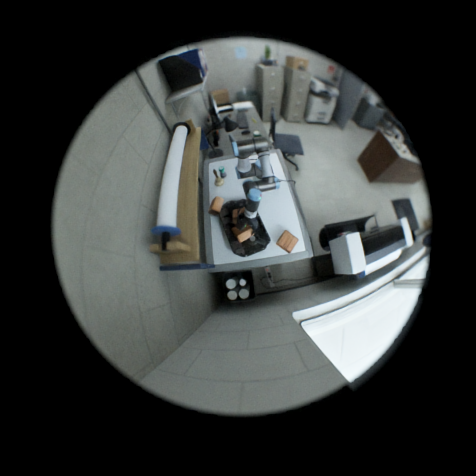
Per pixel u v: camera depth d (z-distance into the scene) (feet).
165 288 1.667
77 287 0.453
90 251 0.667
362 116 6.852
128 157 1.176
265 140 1.819
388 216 5.425
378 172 5.139
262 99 6.456
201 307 2.690
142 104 1.201
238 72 5.437
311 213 5.984
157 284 1.517
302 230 2.801
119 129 0.924
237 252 2.684
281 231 2.846
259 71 4.802
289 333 1.665
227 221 2.940
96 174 0.743
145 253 1.427
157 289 1.487
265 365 1.005
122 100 0.793
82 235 0.603
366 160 5.834
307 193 6.297
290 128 7.900
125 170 1.151
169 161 1.639
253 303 3.884
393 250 2.313
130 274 1.100
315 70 4.647
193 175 1.959
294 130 7.811
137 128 1.244
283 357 1.093
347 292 2.606
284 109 7.580
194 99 3.839
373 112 5.770
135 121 1.166
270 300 3.914
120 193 1.093
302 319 2.260
